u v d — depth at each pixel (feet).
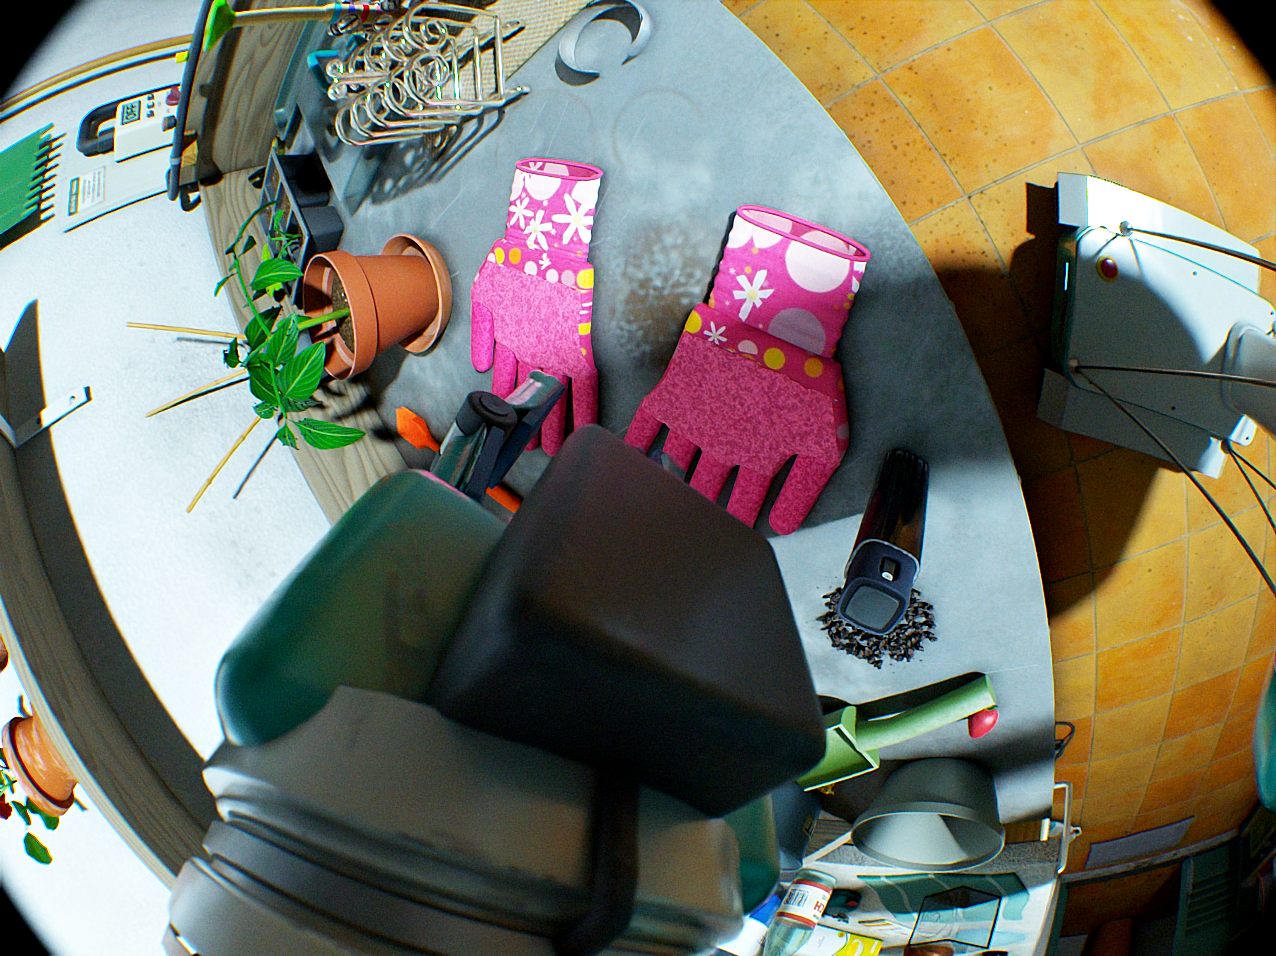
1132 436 1.881
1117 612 2.687
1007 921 1.056
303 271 1.382
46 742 0.328
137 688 0.861
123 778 0.545
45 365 0.709
